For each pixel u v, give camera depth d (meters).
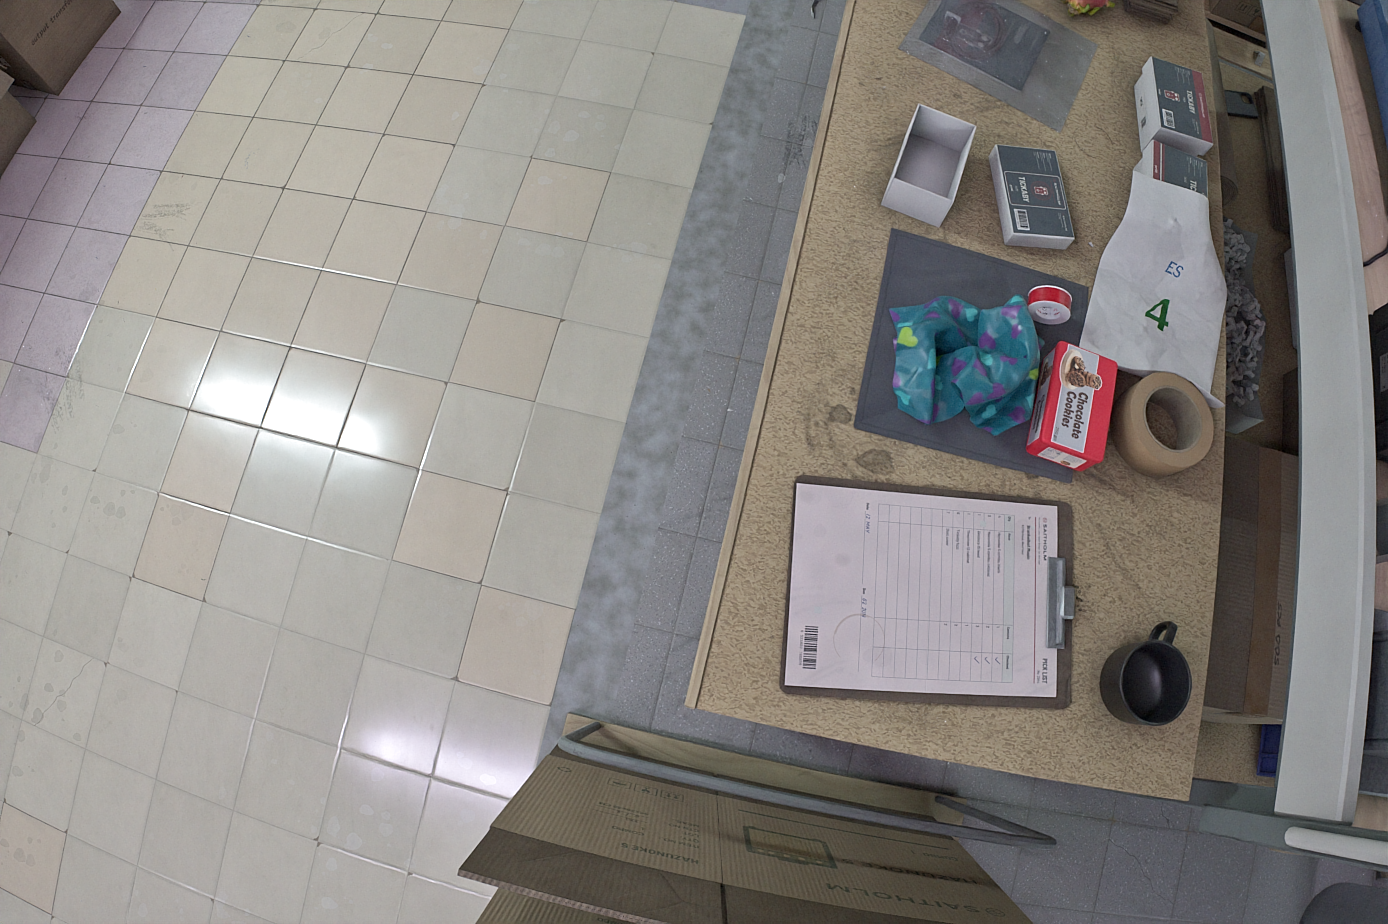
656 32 1.980
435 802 1.511
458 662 1.580
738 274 1.813
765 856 1.093
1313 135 0.866
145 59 1.917
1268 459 1.192
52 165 1.823
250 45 1.934
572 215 1.831
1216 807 0.815
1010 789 1.570
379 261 1.783
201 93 1.889
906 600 0.844
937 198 0.908
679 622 1.623
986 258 0.952
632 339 1.763
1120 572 0.867
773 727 1.581
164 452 1.649
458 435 1.692
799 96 1.948
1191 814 1.567
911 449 0.889
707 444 1.714
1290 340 1.569
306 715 1.535
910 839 1.314
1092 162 1.002
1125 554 0.872
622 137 1.891
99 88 1.890
